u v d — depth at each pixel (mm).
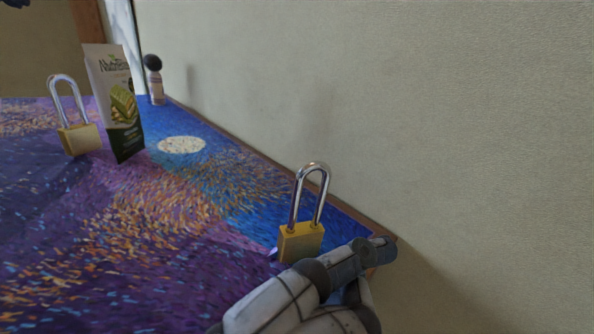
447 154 266
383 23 276
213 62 565
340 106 348
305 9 345
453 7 228
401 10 259
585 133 191
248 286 231
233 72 518
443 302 318
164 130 541
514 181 231
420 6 246
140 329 185
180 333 187
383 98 300
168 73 785
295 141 437
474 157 249
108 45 334
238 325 78
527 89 208
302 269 104
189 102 728
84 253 236
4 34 1093
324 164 209
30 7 1114
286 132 448
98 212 287
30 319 180
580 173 199
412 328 365
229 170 424
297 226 251
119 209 297
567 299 227
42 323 179
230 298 218
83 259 230
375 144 325
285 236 235
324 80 355
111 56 338
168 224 287
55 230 255
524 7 196
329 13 320
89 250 240
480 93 231
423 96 267
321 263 108
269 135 488
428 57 253
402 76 277
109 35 1206
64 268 219
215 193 357
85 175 348
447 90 249
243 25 452
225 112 590
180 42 660
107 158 399
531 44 199
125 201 312
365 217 361
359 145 343
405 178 308
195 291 218
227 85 549
